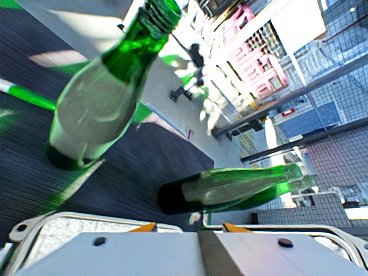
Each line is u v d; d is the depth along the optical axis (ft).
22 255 0.433
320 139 6.085
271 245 0.234
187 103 6.368
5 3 1.035
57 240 0.501
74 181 0.934
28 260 0.445
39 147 0.878
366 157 4.829
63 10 3.816
